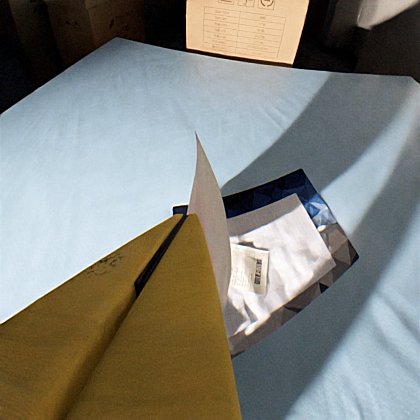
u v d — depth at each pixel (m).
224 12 0.729
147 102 0.452
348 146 0.362
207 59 0.729
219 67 0.686
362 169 0.293
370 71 1.475
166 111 0.438
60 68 1.326
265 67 0.722
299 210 0.223
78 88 0.419
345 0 2.473
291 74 0.688
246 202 0.240
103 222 0.153
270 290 0.108
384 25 1.373
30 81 1.139
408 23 1.065
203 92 0.539
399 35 1.155
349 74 0.708
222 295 0.080
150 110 0.427
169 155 0.316
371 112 0.478
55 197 0.155
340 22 2.601
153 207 0.203
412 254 0.115
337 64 2.464
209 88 0.562
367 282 0.101
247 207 0.230
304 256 0.147
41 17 1.092
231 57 0.801
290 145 0.377
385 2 1.386
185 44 2.573
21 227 0.097
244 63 0.735
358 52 2.414
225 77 0.630
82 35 0.854
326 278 0.115
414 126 0.392
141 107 0.429
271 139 0.394
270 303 0.094
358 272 0.114
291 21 0.713
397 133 0.379
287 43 0.750
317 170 0.306
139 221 0.174
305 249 0.157
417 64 0.914
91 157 0.251
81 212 0.153
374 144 0.356
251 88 0.587
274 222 0.203
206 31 0.768
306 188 0.266
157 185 0.245
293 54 0.765
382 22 1.408
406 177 0.247
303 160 0.334
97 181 0.212
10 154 0.174
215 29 0.760
